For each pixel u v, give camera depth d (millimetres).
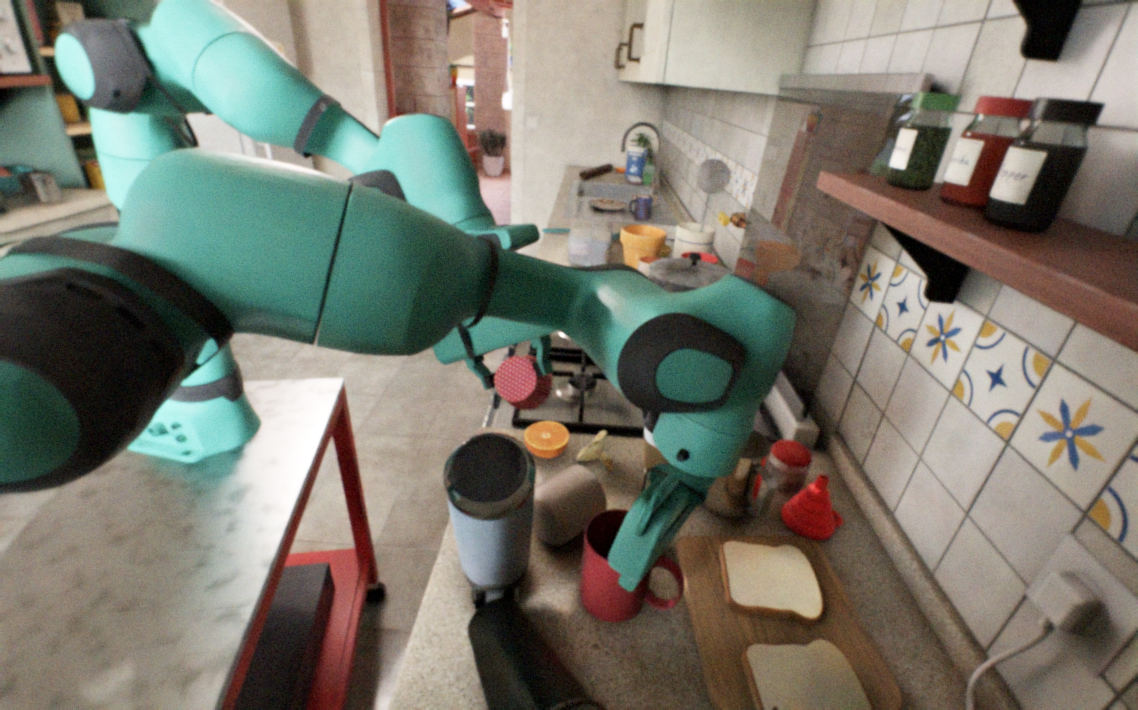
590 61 3235
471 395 2598
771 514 759
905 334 720
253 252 279
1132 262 346
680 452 479
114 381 249
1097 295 283
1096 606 421
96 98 612
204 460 947
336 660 1188
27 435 231
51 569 728
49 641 640
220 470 928
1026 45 498
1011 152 404
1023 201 400
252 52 593
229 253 276
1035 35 494
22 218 1714
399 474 2062
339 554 1445
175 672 622
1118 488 422
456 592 605
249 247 278
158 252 269
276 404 1116
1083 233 425
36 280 237
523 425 923
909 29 756
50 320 232
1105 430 436
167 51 599
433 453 2190
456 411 2469
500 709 436
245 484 903
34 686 593
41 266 256
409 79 4563
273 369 2660
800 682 511
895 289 751
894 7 799
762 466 700
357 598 1344
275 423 1059
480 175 7868
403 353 352
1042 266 320
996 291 565
